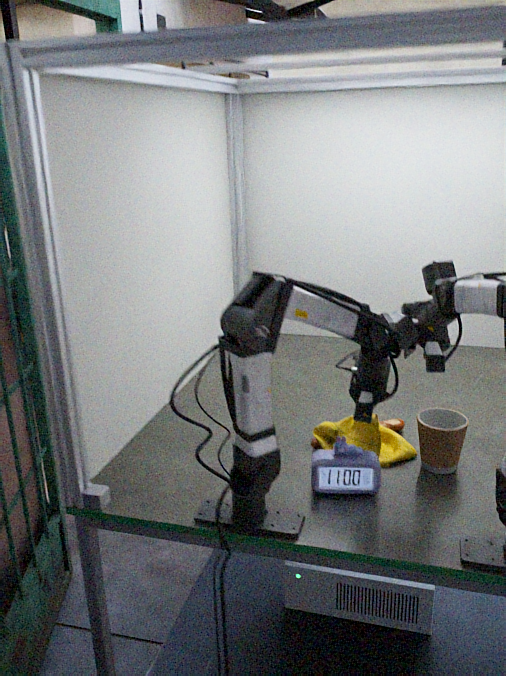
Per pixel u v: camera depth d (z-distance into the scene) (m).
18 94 0.973
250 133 2.003
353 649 1.683
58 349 1.109
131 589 2.249
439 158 1.869
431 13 0.781
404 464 1.340
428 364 1.273
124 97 1.344
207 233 1.876
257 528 1.127
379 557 1.060
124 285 1.400
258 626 1.770
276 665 1.641
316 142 1.955
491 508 1.181
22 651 1.814
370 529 1.130
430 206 1.920
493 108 1.787
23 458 2.093
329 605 1.787
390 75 1.798
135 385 1.485
